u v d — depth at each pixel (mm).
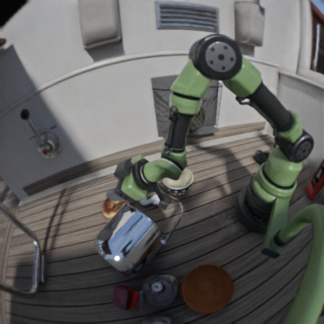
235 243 392
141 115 557
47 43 223
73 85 374
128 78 440
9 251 329
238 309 258
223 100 630
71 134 486
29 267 309
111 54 358
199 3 289
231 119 721
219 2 290
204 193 535
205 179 586
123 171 296
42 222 456
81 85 388
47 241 397
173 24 335
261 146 742
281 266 316
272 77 603
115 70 403
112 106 488
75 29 240
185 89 172
